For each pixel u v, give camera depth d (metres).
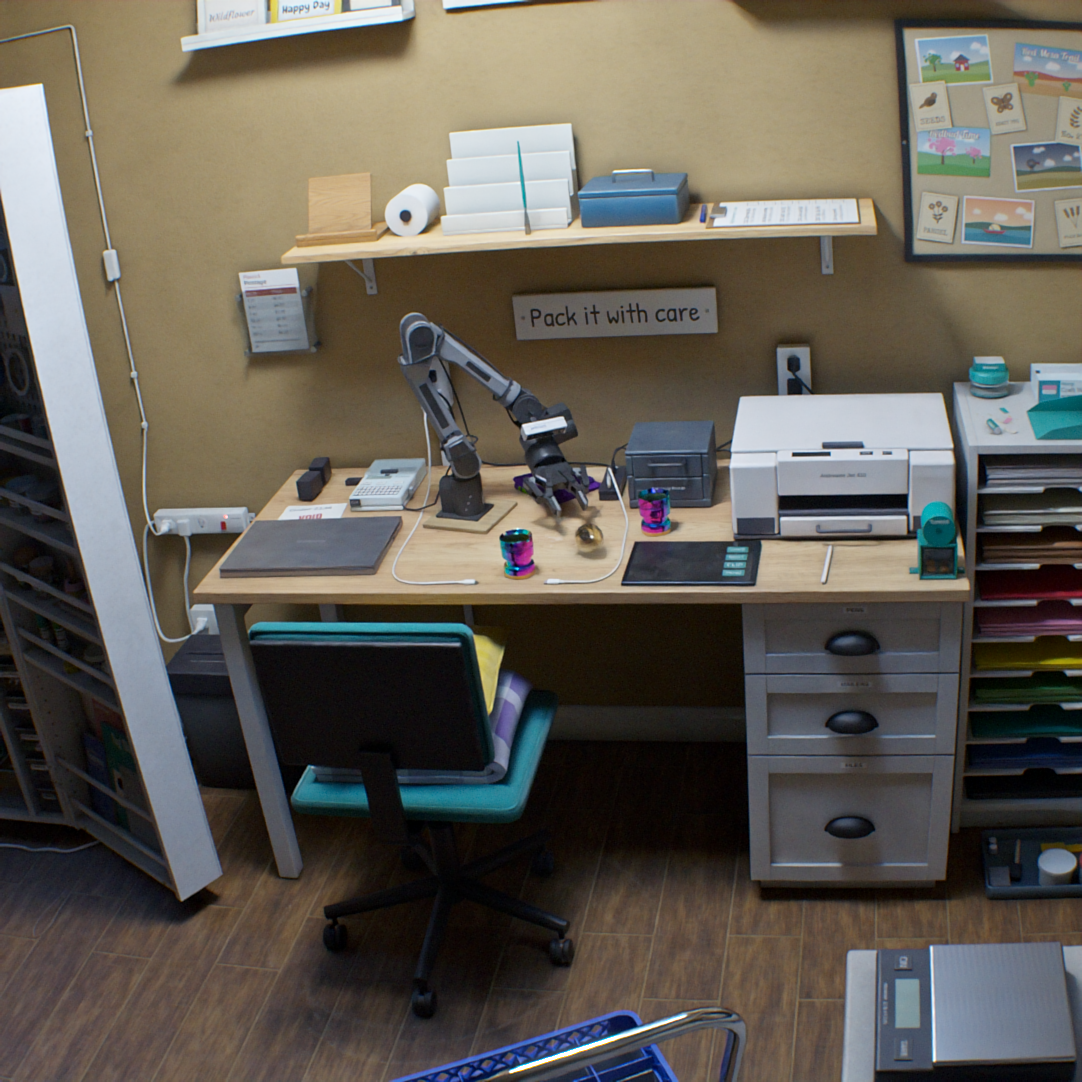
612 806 3.225
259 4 2.779
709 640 3.310
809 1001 2.568
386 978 2.758
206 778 3.438
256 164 2.995
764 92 2.726
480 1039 2.575
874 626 2.530
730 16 2.669
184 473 3.382
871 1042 1.294
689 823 3.131
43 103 2.284
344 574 2.744
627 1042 1.273
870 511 2.622
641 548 2.698
